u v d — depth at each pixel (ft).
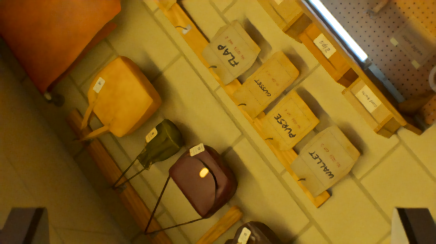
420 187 13.706
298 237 14.275
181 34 15.352
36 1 16.078
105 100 15.263
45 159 15.074
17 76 16.471
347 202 14.069
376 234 13.851
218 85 15.072
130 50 15.731
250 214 14.594
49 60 15.829
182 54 15.377
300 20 14.069
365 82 13.433
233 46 14.901
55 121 16.074
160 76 15.461
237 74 14.816
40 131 15.657
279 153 14.483
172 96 15.335
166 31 15.537
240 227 14.207
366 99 13.474
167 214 15.104
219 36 15.011
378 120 13.384
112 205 15.478
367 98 13.471
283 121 14.440
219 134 14.950
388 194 13.861
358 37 14.248
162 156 14.957
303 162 14.242
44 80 15.817
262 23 14.935
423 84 13.800
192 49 15.246
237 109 14.900
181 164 14.627
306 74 14.563
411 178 13.770
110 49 15.867
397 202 13.798
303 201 14.317
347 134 14.200
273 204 14.479
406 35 13.983
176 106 15.285
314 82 14.496
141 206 15.211
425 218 0.753
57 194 14.541
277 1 14.163
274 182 14.519
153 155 14.923
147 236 15.104
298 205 14.334
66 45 15.742
